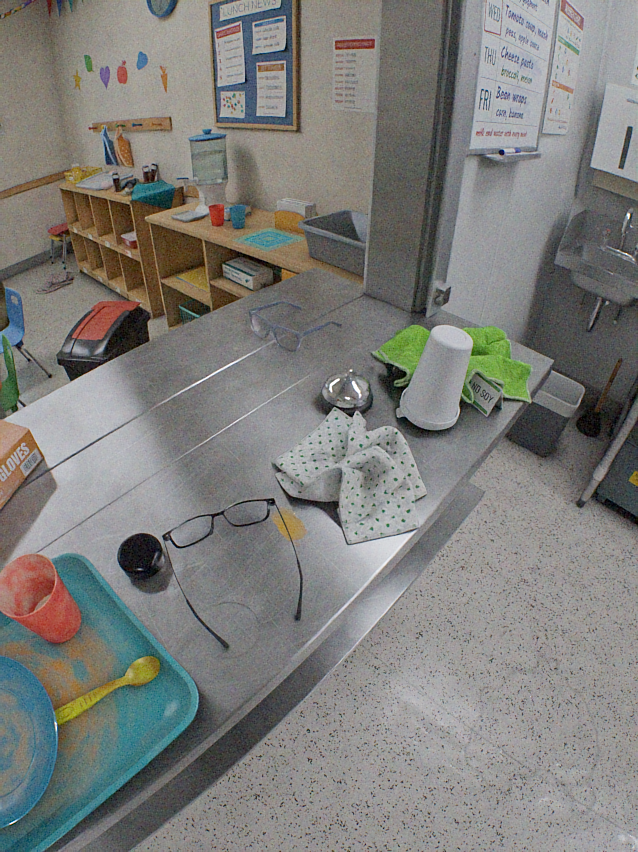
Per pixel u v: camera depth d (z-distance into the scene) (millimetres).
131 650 414
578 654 1209
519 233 1266
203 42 1722
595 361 1952
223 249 1944
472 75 621
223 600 468
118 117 2548
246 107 1783
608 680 1126
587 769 930
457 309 1149
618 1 1010
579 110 1231
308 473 593
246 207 1971
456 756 1017
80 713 354
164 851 815
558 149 1223
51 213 3580
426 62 614
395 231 863
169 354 825
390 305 971
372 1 1141
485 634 1296
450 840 840
